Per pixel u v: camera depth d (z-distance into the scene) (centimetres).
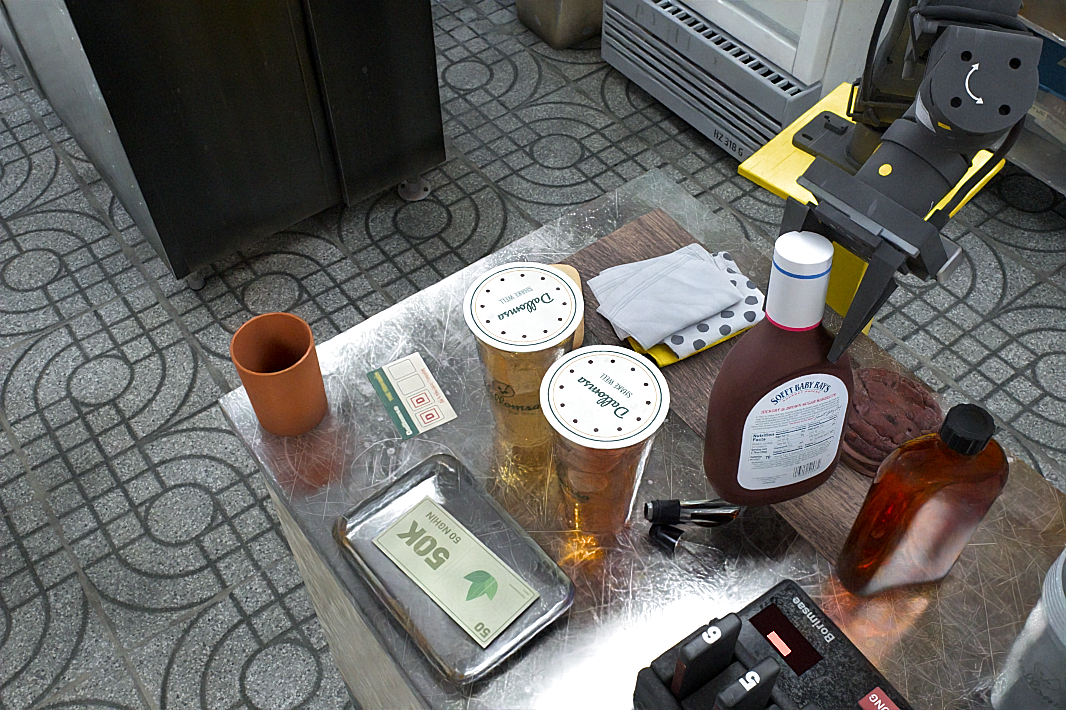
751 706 72.6
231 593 187.0
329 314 228.6
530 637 81.8
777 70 232.1
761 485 83.4
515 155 261.1
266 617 184.0
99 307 230.9
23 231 246.5
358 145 225.5
